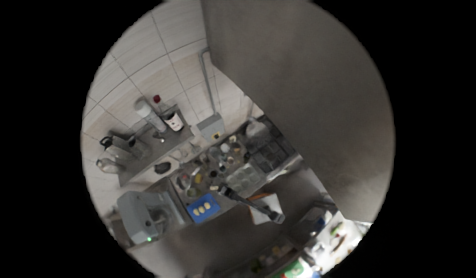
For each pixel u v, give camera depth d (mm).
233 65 414
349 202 240
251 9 180
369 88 106
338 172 249
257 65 309
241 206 2023
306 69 193
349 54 106
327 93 183
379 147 125
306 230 1590
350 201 235
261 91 375
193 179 1353
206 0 247
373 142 135
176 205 1224
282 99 312
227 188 909
